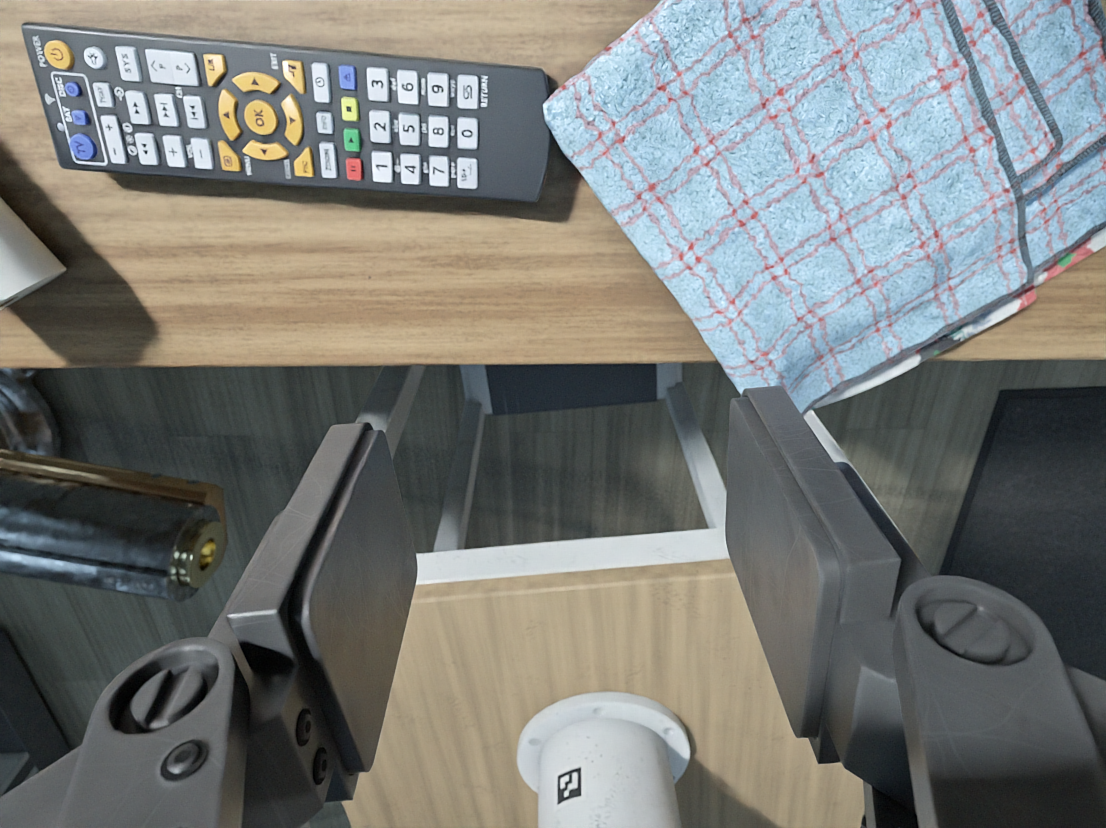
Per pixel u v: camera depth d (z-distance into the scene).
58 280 0.320
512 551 0.451
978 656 0.059
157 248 0.314
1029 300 0.330
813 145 0.272
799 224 0.287
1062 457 1.513
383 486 0.098
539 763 0.472
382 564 0.094
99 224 0.308
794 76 0.259
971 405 1.451
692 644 0.441
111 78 0.261
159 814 0.052
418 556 0.455
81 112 0.265
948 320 0.325
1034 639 0.059
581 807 0.412
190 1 0.267
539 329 0.338
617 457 1.493
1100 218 0.309
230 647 0.073
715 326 0.298
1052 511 1.589
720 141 0.270
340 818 2.133
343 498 0.084
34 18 0.268
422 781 0.506
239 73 0.261
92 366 0.342
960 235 0.291
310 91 0.264
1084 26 0.266
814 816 0.541
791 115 0.266
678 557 0.432
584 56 0.279
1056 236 0.310
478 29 0.274
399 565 0.103
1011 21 0.261
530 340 0.341
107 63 0.258
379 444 0.098
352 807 0.520
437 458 1.482
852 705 0.067
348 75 0.260
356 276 0.322
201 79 0.261
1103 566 1.678
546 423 1.446
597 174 0.273
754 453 0.089
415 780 0.505
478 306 0.331
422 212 0.308
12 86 0.280
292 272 0.321
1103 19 0.265
